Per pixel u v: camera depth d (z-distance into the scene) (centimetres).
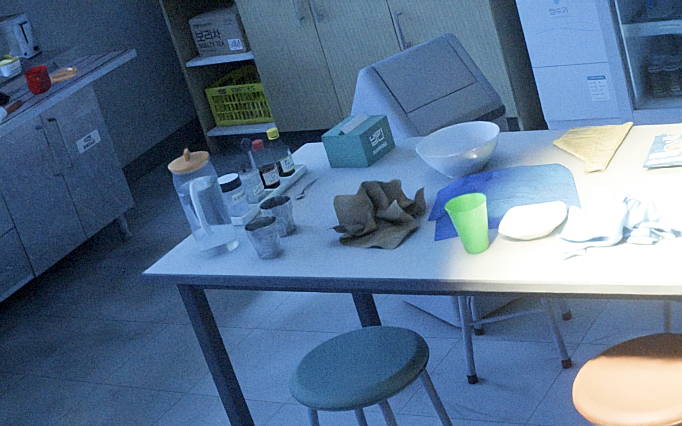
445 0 490.8
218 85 601.5
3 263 463.1
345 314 404.8
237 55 569.4
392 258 250.4
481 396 335.3
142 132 606.0
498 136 298.1
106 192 510.4
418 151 281.1
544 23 473.9
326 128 555.9
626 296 221.1
